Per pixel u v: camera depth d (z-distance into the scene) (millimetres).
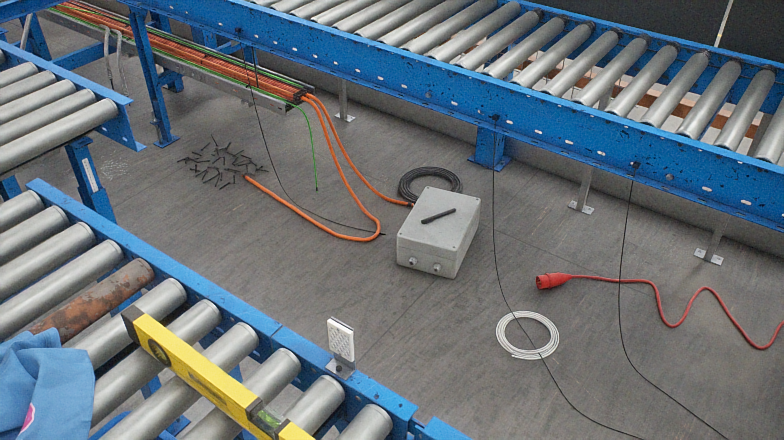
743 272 2190
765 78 1658
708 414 1760
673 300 2088
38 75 1662
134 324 936
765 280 2160
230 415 876
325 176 2613
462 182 2584
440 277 2167
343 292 2111
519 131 1712
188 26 3555
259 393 919
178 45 2645
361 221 2393
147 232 2341
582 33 1888
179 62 2503
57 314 1026
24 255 1133
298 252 2260
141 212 2430
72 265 1113
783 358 1908
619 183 2472
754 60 1756
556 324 2008
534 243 2301
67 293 1098
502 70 1714
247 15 2106
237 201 2484
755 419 1748
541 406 1778
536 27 2080
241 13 2119
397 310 2051
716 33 1833
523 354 1911
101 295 1064
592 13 2010
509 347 1932
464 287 2131
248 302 2076
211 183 2574
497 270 2194
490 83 1654
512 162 2695
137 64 3386
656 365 1887
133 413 888
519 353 1913
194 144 2794
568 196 2515
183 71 2496
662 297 2098
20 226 1193
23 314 1045
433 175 2621
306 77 3205
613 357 1909
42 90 1600
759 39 1777
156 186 2557
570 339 1961
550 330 1977
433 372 1865
